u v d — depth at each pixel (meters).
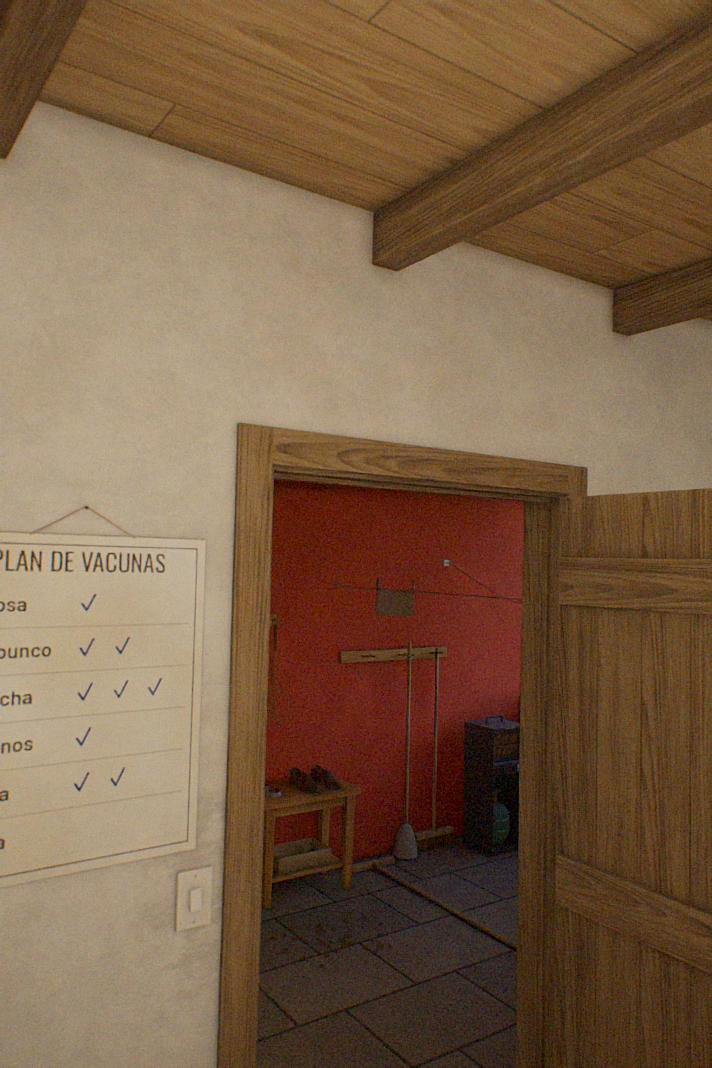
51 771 1.514
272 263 1.803
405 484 2.045
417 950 3.883
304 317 1.847
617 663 2.109
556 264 2.273
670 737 1.980
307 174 1.781
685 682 1.954
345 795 4.547
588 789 2.167
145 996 1.615
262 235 1.789
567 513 2.259
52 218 1.536
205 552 1.695
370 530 5.128
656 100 1.306
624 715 2.086
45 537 1.514
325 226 1.884
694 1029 1.907
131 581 1.605
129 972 1.597
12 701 1.477
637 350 2.534
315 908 4.318
